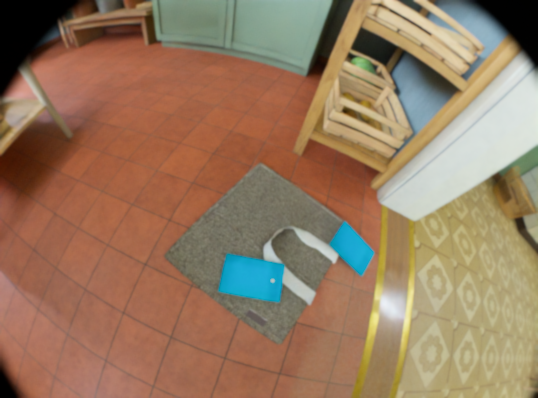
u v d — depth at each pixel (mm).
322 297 537
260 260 518
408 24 263
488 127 304
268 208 598
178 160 611
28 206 408
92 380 307
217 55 1007
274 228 576
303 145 680
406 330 545
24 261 349
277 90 914
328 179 715
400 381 473
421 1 201
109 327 378
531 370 594
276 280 504
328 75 424
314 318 509
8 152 436
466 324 610
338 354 480
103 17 681
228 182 617
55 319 332
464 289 679
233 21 780
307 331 492
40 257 374
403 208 707
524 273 939
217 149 663
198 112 726
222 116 741
